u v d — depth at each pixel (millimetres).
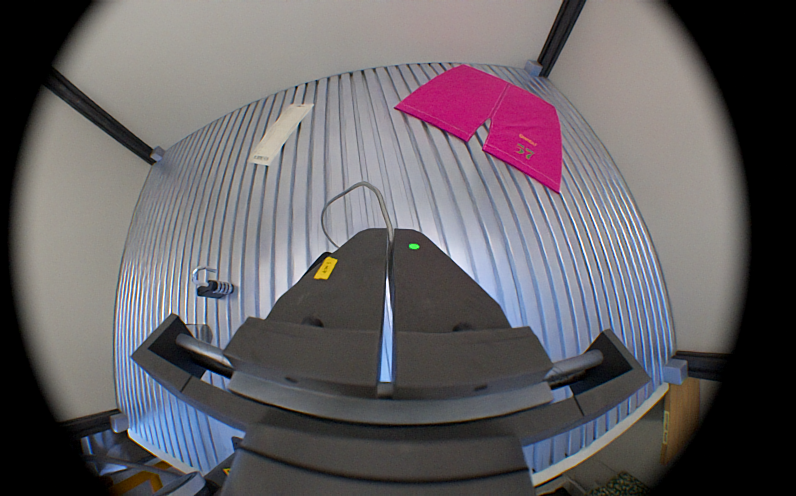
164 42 188
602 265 219
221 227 306
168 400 201
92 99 170
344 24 302
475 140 313
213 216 317
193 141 429
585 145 300
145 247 323
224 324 247
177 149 434
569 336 196
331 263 76
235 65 320
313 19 277
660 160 165
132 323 260
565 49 283
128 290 287
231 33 246
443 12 284
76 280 179
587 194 261
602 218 243
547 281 227
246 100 422
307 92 410
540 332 206
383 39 349
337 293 62
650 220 211
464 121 324
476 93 354
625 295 197
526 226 255
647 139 181
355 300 59
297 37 308
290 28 283
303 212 294
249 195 323
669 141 136
